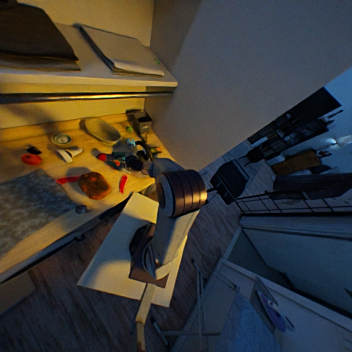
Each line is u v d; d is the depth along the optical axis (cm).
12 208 46.8
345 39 22.9
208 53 41.3
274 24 28.1
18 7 29.6
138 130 86.2
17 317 83.4
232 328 69.1
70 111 62.0
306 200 136.2
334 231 114.4
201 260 157.5
